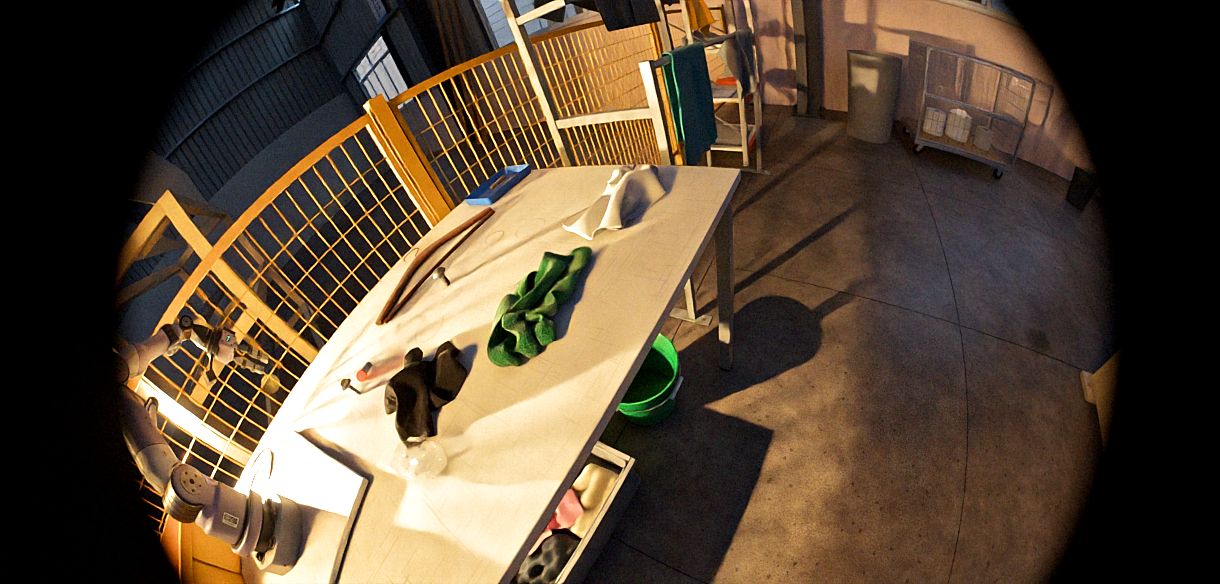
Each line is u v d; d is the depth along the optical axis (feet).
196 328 1.010
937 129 5.382
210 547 0.784
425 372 1.517
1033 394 2.092
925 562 1.823
